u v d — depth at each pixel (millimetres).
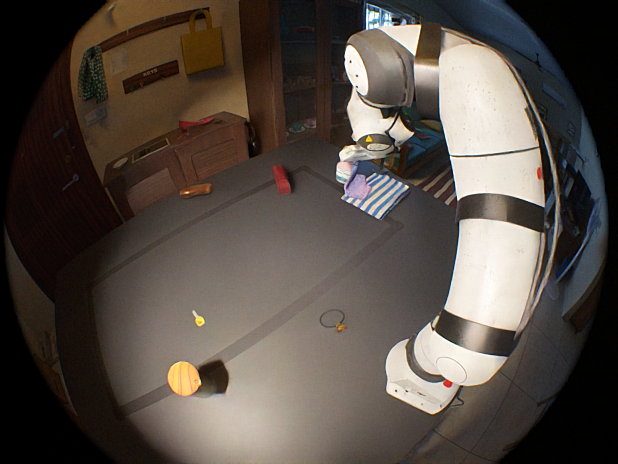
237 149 1348
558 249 1304
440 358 178
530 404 550
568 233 1125
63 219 895
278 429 356
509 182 131
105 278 621
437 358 183
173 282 632
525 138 110
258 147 1736
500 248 151
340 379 443
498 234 151
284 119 1411
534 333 994
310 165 1096
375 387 421
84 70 511
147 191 1072
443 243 722
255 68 1230
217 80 1266
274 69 1135
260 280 645
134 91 917
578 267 956
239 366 465
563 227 1181
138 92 941
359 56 191
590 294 550
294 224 806
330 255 705
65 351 361
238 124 1248
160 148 1022
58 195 802
